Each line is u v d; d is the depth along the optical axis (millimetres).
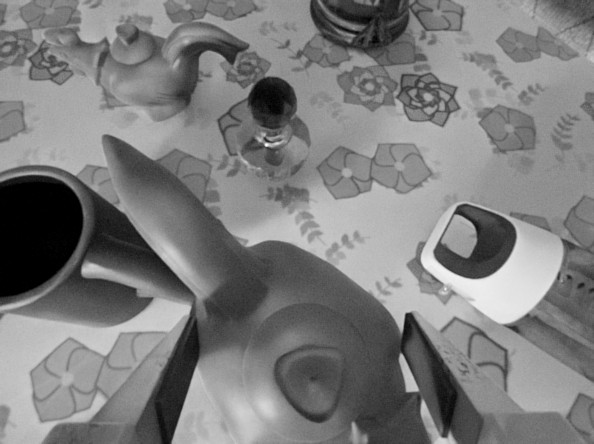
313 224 296
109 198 298
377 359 103
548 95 364
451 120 345
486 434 64
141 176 88
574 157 335
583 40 381
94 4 388
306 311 97
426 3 411
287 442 95
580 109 358
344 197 307
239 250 97
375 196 309
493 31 398
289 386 80
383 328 108
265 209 300
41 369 245
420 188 314
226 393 100
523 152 334
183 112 335
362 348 95
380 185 313
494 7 414
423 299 276
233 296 94
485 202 311
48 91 338
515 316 223
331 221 298
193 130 328
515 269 216
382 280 280
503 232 235
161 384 80
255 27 383
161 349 89
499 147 335
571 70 380
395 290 277
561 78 374
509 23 404
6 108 329
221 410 104
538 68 378
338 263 284
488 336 267
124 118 330
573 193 319
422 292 278
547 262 213
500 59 381
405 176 318
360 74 363
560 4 378
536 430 61
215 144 323
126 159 93
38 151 312
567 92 367
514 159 330
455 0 416
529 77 372
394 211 304
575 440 59
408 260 287
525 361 261
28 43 362
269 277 108
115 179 91
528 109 355
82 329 256
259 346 93
